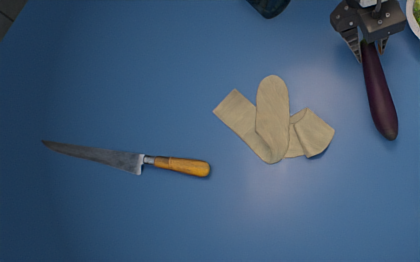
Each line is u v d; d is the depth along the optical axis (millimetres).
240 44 763
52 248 670
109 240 679
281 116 732
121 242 679
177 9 775
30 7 769
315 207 705
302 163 721
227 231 691
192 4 778
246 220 696
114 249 676
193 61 753
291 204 705
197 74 748
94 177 701
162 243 682
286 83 750
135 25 765
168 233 686
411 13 739
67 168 702
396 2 586
